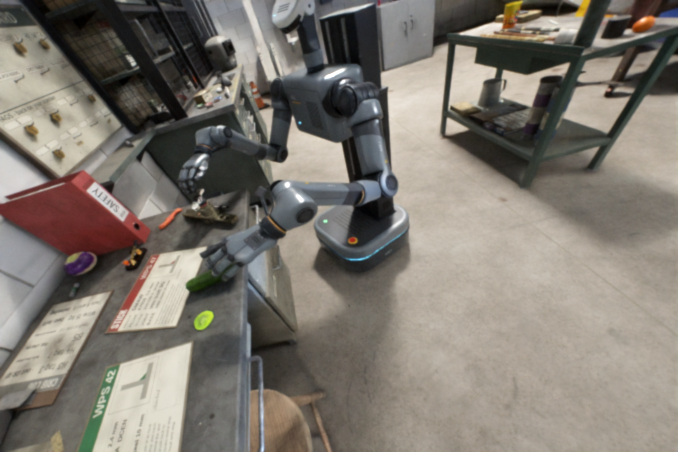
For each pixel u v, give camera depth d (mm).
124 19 1249
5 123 906
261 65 4726
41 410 574
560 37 1168
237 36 4381
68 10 1224
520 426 861
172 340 618
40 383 622
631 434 787
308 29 786
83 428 520
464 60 3540
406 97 3135
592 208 1380
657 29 1050
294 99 966
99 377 597
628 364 902
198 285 687
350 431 968
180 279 763
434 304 1230
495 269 1276
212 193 2006
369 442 932
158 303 716
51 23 1243
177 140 1701
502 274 1249
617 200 1376
